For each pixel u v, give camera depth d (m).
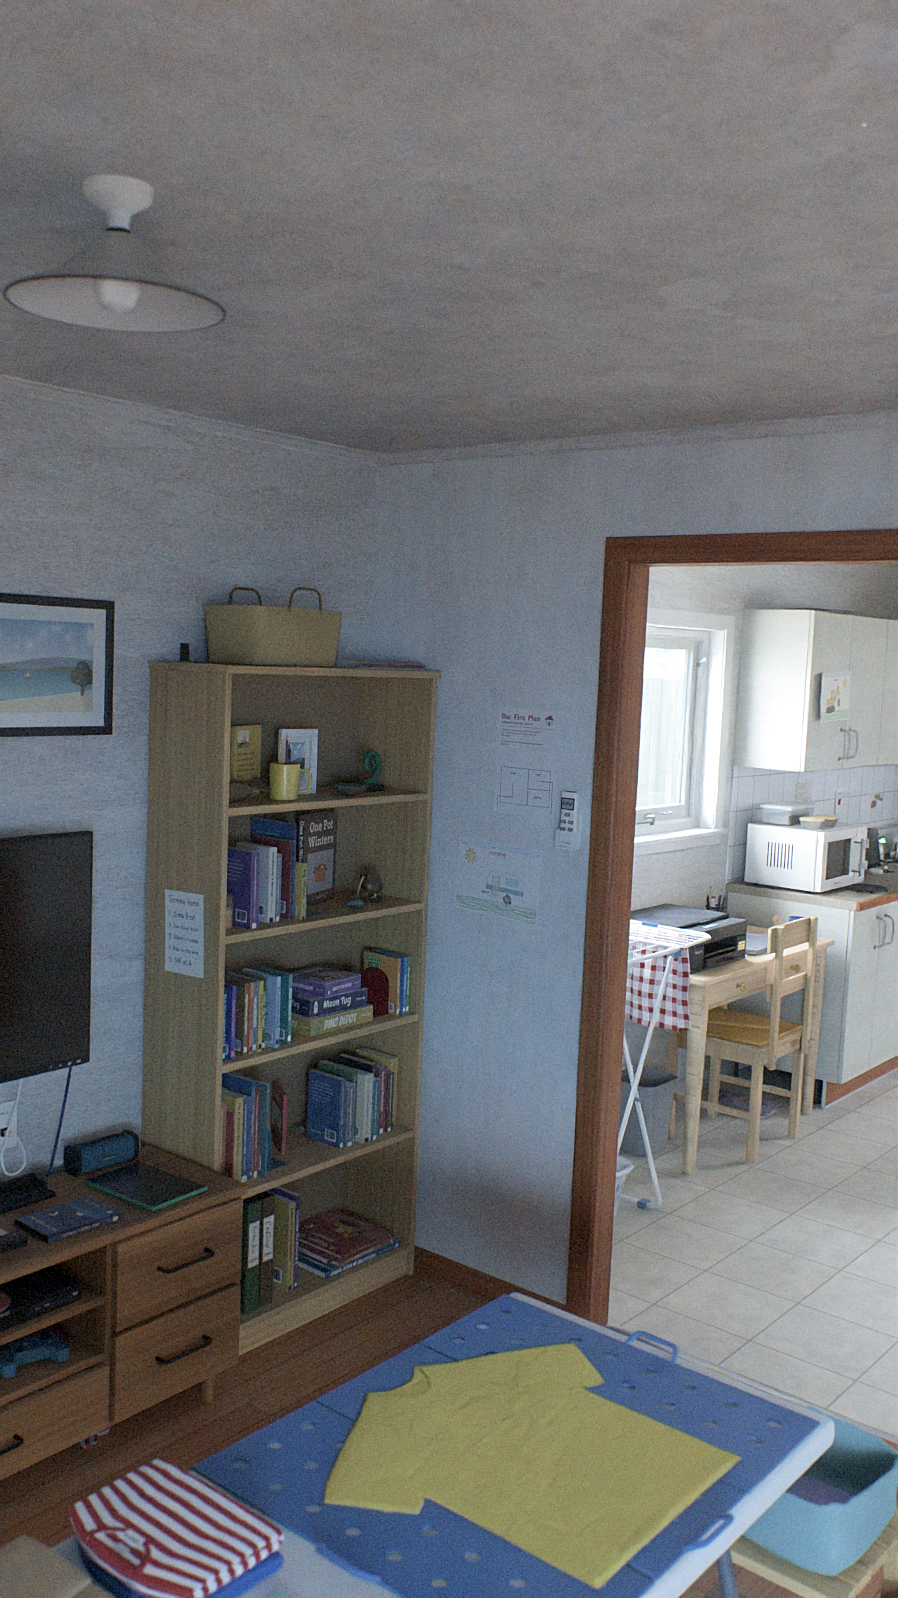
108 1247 3.032
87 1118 3.499
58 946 3.218
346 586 4.041
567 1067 3.765
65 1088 3.438
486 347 2.614
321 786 4.006
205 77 1.429
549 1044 3.800
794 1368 3.647
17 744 3.236
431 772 3.953
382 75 1.407
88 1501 1.681
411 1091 4.055
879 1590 2.776
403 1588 1.619
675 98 1.434
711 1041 5.217
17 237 2.025
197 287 2.265
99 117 1.550
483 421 3.430
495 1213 3.954
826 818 6.001
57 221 1.940
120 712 3.457
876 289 2.113
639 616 3.615
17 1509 2.921
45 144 1.641
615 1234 4.457
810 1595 2.108
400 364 2.799
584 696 3.665
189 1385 3.233
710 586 5.712
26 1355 2.989
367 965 4.040
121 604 3.427
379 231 1.925
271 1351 3.623
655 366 2.720
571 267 2.062
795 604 6.341
